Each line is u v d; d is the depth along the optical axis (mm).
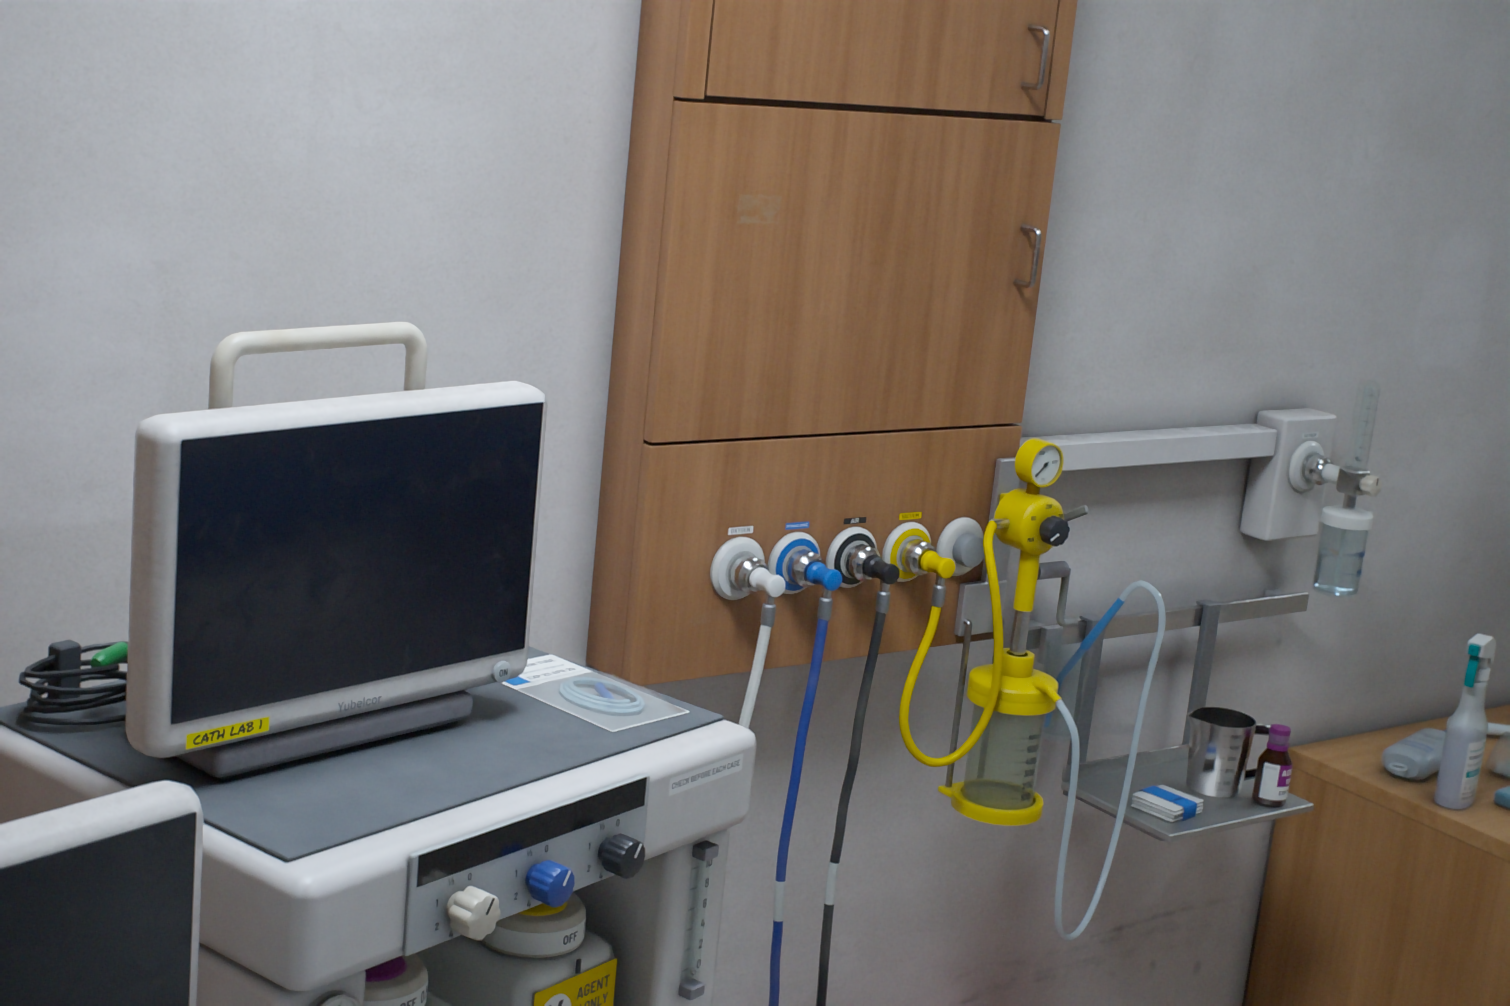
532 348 2483
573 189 2462
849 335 2622
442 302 2400
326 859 1567
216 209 2220
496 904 1640
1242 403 3229
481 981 1863
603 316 2528
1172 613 3186
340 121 2275
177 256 2208
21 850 1374
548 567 2572
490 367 2457
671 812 1851
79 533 2221
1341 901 3424
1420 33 3256
